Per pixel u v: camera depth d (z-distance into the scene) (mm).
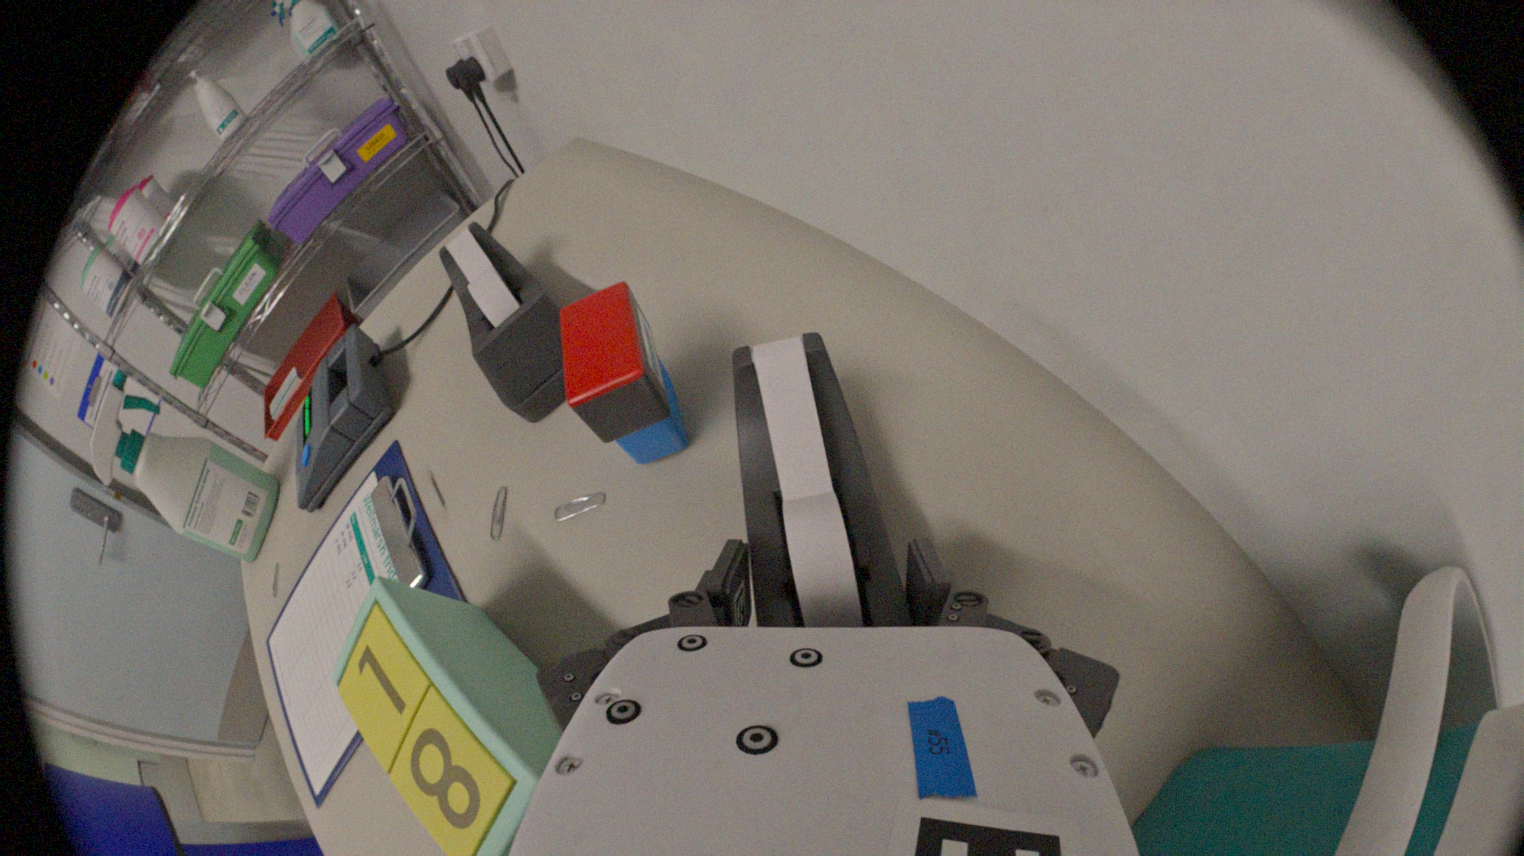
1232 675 178
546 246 322
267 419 740
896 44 138
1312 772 84
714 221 304
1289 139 58
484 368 214
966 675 86
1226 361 143
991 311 241
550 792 61
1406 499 84
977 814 54
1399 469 84
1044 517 216
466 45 271
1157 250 136
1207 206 104
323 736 210
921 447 233
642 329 191
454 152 817
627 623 221
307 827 578
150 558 505
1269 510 166
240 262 425
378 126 514
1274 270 97
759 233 294
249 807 1001
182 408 420
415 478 265
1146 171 114
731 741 71
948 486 226
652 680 89
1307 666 169
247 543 257
